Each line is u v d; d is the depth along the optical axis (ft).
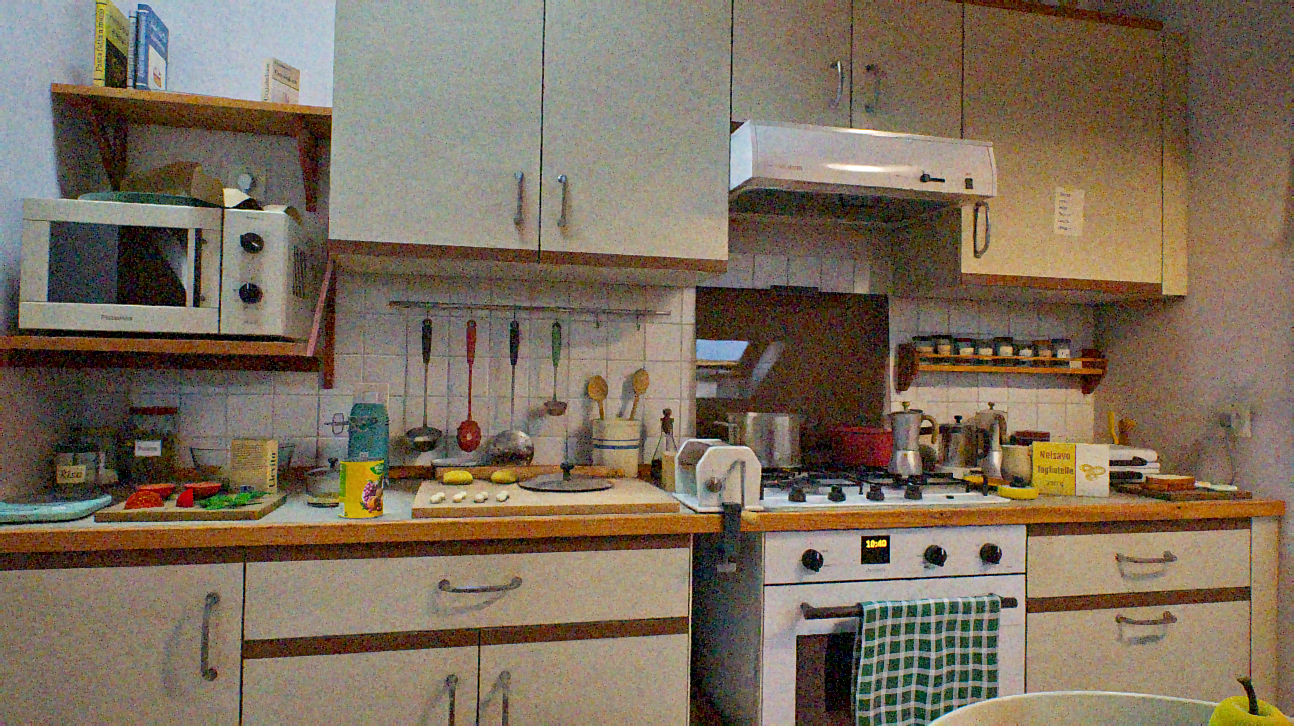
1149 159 7.037
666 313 6.971
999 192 6.684
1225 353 6.741
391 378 6.563
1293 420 6.179
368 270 6.382
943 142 6.125
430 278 6.645
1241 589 6.174
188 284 5.152
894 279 7.595
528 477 6.206
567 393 6.898
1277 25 6.373
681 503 5.546
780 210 6.896
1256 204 6.507
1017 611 5.722
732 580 5.869
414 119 5.610
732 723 5.798
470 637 4.842
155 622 4.457
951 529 5.610
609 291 6.990
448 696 4.812
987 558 5.595
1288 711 6.165
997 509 5.623
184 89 6.259
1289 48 6.276
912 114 6.508
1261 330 6.442
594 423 6.630
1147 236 7.019
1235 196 6.686
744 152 5.841
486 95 5.727
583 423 6.920
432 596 4.800
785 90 6.256
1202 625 6.090
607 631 5.035
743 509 5.081
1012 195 6.712
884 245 7.629
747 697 5.516
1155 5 7.509
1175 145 7.103
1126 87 6.993
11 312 5.082
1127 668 5.928
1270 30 6.428
